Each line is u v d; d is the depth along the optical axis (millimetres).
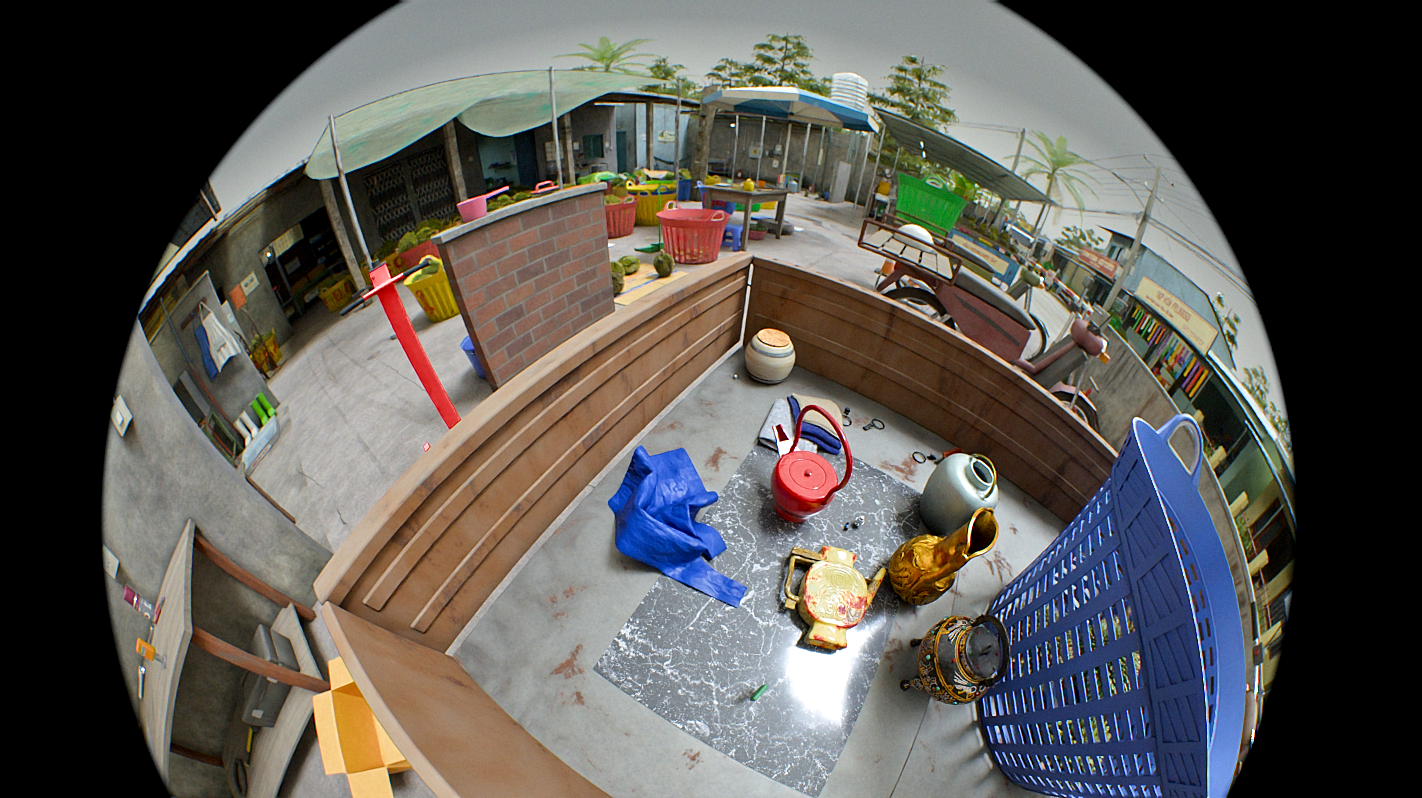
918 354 732
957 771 419
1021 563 648
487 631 539
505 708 473
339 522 1234
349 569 280
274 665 496
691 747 466
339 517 1250
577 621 563
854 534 672
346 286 3316
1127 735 143
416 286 1917
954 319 1423
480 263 1123
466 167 4375
